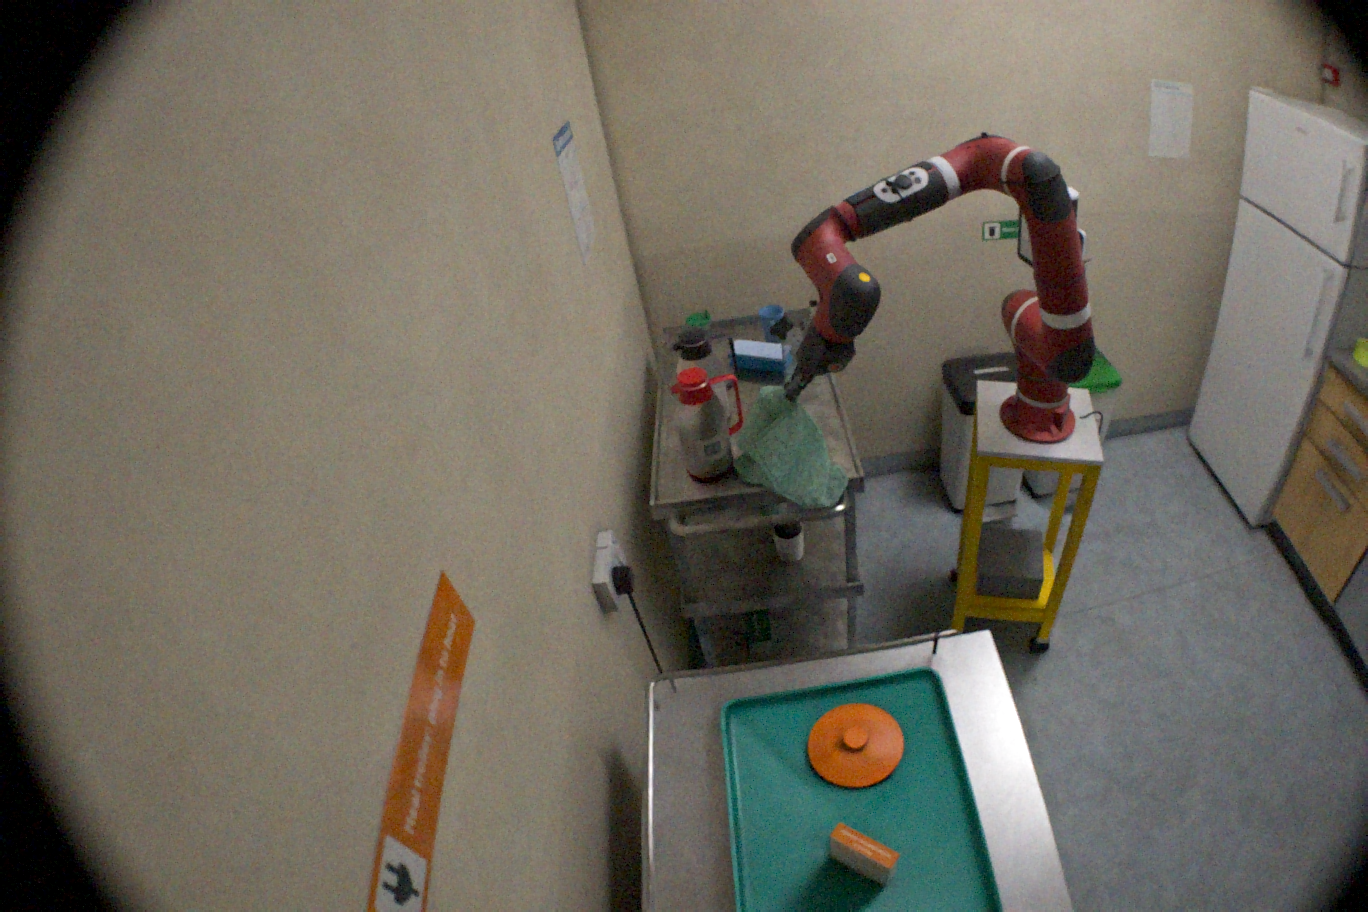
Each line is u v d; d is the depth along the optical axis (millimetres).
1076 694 1837
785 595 1686
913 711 901
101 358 222
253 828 273
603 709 1059
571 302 1256
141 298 251
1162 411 2605
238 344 342
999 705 902
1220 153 1821
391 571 509
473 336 756
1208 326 2317
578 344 1274
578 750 892
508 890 568
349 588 442
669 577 1969
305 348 420
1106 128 1815
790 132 1866
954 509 2507
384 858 390
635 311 2046
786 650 2001
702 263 2138
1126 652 1900
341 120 463
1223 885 1208
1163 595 2026
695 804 867
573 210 1346
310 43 398
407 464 564
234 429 334
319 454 428
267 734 313
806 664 1023
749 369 1869
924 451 2680
